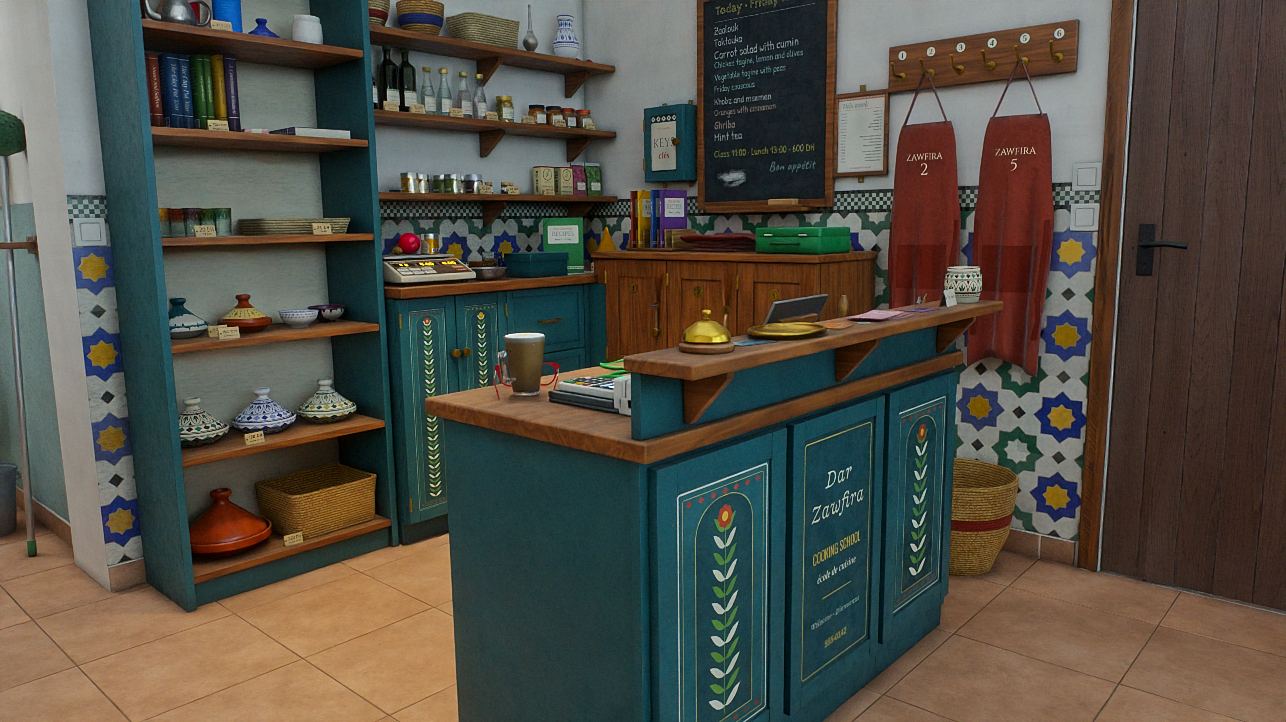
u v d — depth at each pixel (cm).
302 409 294.8
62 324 269.2
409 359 295.9
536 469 158.1
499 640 172.0
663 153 360.0
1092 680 210.3
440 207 346.4
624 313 343.9
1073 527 277.9
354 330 286.8
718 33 344.0
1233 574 250.2
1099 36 256.4
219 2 258.6
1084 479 272.9
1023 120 268.1
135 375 260.1
